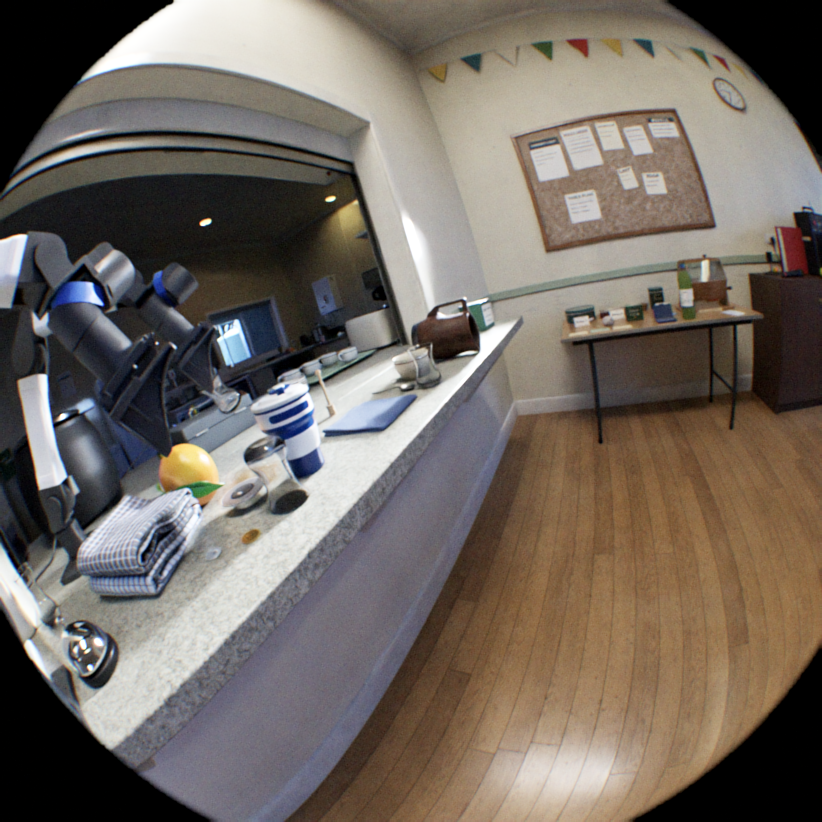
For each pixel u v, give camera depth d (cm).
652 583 86.1
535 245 199.2
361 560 85.0
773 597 48.5
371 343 160.9
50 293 15.4
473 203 203.9
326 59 83.5
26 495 32.0
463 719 65.5
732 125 87.6
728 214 125.9
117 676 12.4
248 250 476.8
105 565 21.8
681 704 40.8
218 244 411.3
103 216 171.1
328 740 56.0
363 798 40.7
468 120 176.4
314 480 43.5
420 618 103.8
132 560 22.5
